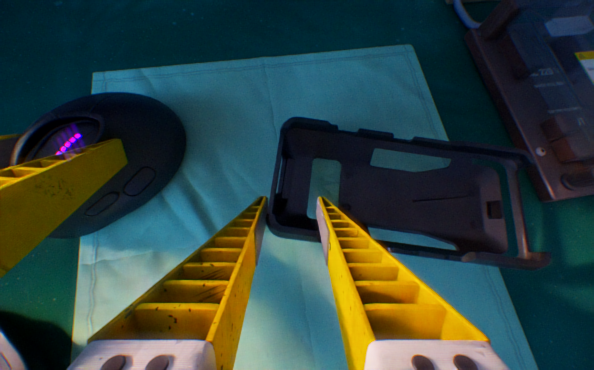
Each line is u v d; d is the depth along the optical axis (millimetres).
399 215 181
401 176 190
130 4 238
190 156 194
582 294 182
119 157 139
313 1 254
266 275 171
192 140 198
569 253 190
